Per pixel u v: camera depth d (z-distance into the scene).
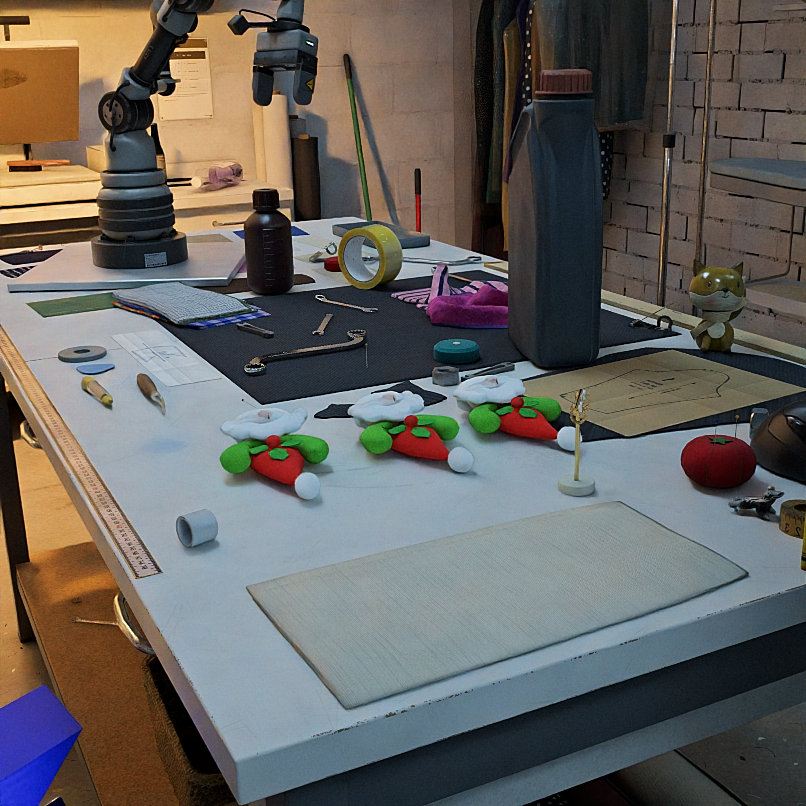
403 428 1.100
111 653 2.102
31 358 1.496
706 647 0.789
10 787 1.269
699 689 0.855
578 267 1.339
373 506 0.982
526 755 0.790
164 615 0.800
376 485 1.030
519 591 0.812
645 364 1.384
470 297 1.665
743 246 4.165
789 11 3.791
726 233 4.238
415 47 4.685
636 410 1.211
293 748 0.649
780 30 3.840
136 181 1.998
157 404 1.285
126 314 1.738
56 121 3.872
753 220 4.097
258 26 1.755
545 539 0.895
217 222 3.857
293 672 0.723
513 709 0.720
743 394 1.256
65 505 3.315
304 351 1.462
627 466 1.061
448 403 1.262
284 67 1.817
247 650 0.751
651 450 1.101
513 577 0.834
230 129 4.421
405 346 1.505
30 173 3.782
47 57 3.679
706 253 4.357
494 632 0.756
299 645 0.745
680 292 4.530
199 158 4.395
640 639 0.756
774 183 3.206
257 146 4.368
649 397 1.254
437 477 1.045
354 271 1.887
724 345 1.422
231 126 4.419
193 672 0.726
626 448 1.108
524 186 1.353
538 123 1.313
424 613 0.784
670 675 0.836
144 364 1.450
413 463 1.082
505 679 0.711
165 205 2.038
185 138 4.349
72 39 4.067
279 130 4.238
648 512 0.955
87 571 2.440
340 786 0.708
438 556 0.870
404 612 0.786
